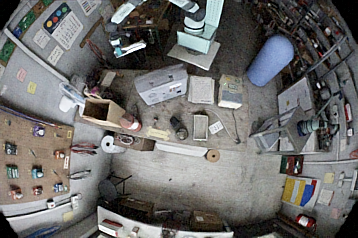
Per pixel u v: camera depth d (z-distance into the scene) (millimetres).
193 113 930
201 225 1228
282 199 1456
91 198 1236
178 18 2434
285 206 1345
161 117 934
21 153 353
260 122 1827
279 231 938
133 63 2032
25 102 399
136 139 1310
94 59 1084
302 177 1227
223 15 2451
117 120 844
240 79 836
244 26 2343
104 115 961
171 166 1761
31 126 469
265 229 1158
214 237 960
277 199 1500
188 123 916
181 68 750
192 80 964
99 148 1475
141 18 1346
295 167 1322
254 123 1830
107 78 1036
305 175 1170
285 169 1478
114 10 1022
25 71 335
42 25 304
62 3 346
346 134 409
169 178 1725
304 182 1107
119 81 1021
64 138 845
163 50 1976
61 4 344
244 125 892
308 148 969
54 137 720
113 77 1033
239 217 1506
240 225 1458
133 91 991
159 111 944
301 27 890
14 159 272
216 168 1723
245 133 879
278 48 1082
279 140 1738
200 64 981
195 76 972
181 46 966
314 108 928
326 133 825
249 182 1636
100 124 935
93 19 806
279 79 1884
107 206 1317
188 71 1370
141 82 742
